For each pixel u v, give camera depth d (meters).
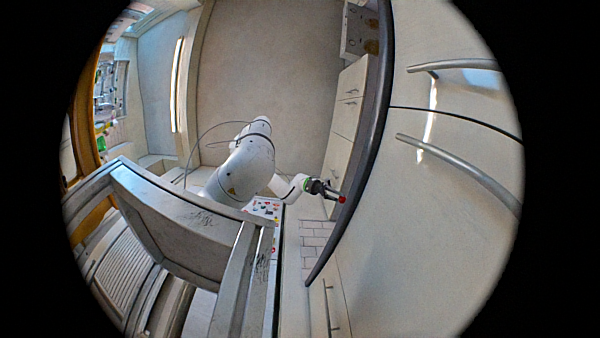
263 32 1.133
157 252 0.220
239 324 0.055
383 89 0.218
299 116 1.675
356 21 0.544
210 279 0.280
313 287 0.564
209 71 1.341
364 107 0.790
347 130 1.018
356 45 0.659
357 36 0.617
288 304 0.545
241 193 0.303
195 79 1.333
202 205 0.141
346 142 1.030
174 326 0.221
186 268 0.266
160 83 1.438
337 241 0.426
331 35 1.142
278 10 0.953
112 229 0.426
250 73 1.408
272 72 1.413
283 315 0.478
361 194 0.334
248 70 1.387
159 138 2.031
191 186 1.407
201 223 0.121
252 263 0.111
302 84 1.487
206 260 0.212
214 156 1.918
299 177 0.849
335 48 1.234
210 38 1.086
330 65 1.355
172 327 0.203
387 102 0.228
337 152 1.222
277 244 1.036
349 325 0.191
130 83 1.006
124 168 0.110
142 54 0.843
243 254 0.110
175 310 0.317
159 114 1.799
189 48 0.963
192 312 0.377
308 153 1.902
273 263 0.867
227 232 0.127
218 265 0.217
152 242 0.205
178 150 1.614
